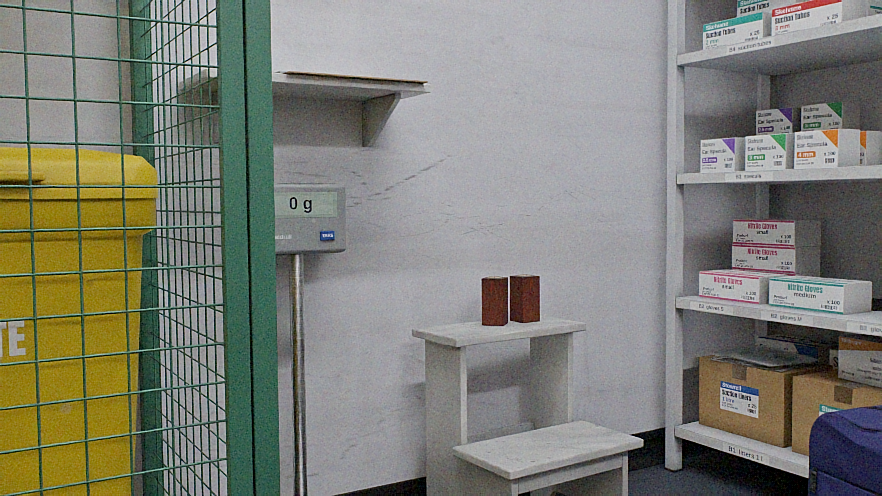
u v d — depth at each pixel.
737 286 2.306
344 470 2.016
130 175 1.118
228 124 1.045
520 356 2.275
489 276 2.211
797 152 2.124
